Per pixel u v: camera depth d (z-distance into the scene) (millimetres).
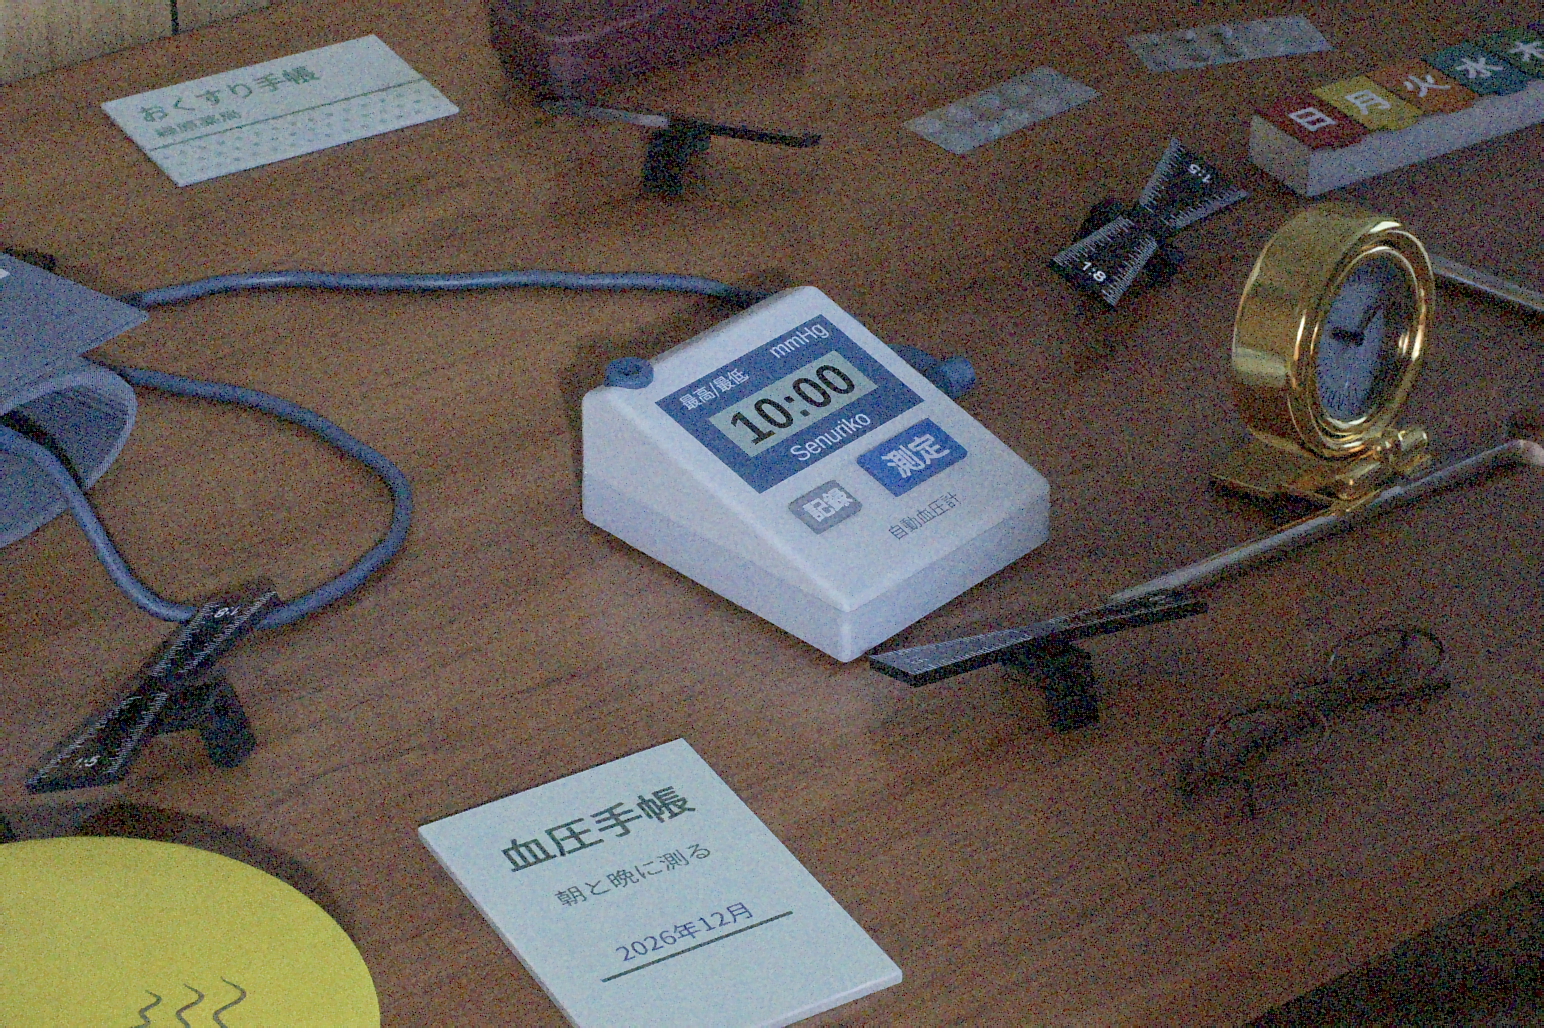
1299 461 1637
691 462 1546
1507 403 1693
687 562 1568
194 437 1662
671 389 1572
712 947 1379
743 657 1533
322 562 1585
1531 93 1892
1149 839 1441
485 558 1588
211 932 1309
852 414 1583
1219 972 1390
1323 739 1460
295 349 1722
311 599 1551
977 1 2011
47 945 1299
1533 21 1997
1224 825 1448
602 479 1587
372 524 1608
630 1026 1344
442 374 1705
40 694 1509
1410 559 1593
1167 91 1930
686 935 1384
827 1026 1353
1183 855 1433
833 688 1517
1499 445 1656
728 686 1517
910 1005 1363
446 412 1680
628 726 1495
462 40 1970
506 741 1487
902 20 1992
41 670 1522
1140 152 1878
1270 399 1576
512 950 1382
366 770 1471
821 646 1529
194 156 1860
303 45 1964
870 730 1494
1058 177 1857
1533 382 1707
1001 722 1499
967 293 1767
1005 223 1820
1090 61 1956
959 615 1558
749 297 1750
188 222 1814
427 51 1959
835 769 1474
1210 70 1949
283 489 1629
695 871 1414
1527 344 1734
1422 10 2006
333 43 1966
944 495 1562
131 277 1772
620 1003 1354
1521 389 1702
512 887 1406
